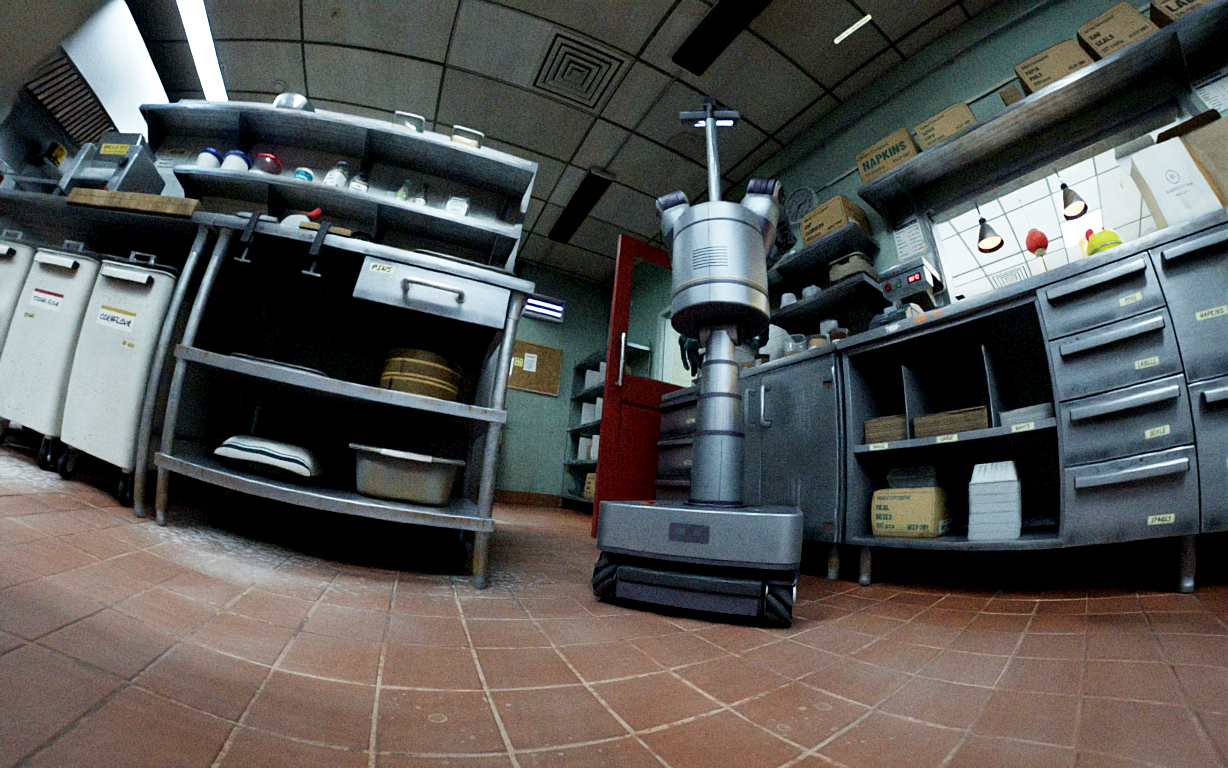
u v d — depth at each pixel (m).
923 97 1.604
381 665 0.448
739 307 1.210
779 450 1.550
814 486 1.357
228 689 0.224
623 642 0.714
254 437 0.885
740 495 1.158
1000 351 1.099
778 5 1.594
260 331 1.285
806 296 2.122
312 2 1.330
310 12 1.402
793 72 2.055
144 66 0.836
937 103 1.522
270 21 1.322
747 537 0.850
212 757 0.119
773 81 2.164
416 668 0.470
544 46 2.056
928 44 1.483
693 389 2.171
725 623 0.849
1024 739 0.179
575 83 2.357
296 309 1.344
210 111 1.024
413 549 1.278
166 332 0.636
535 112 2.633
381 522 1.462
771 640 0.723
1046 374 1.040
